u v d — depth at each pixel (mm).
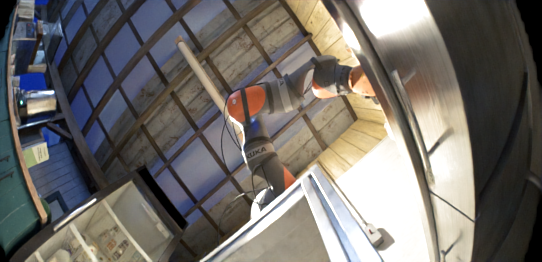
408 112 222
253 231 301
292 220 277
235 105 700
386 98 297
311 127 2269
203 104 2145
